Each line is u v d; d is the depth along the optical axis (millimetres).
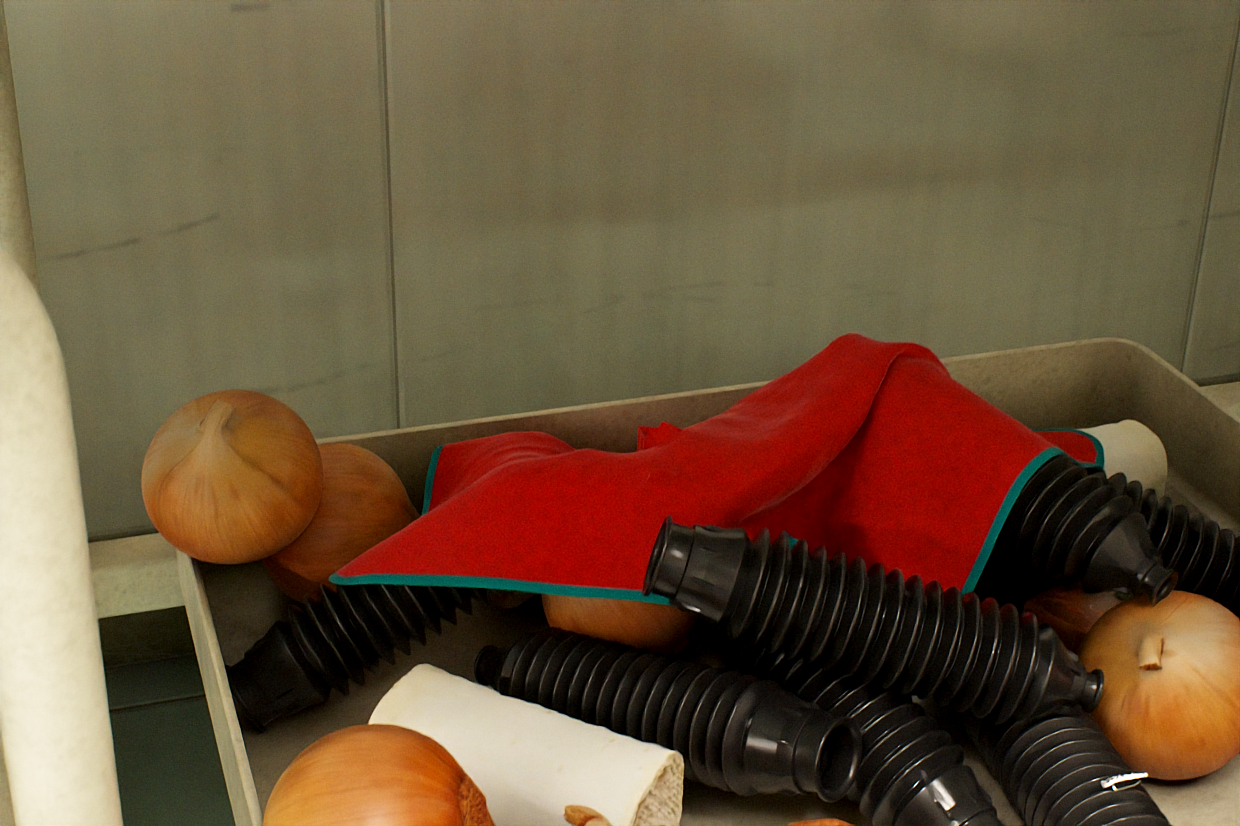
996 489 821
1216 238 1403
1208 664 780
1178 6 1306
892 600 751
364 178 1179
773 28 1220
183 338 1189
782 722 746
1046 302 1381
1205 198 1384
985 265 1350
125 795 1156
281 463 829
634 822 736
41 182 1119
